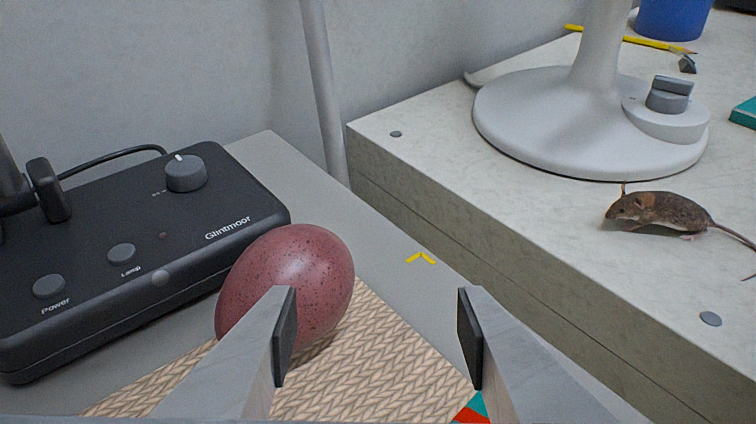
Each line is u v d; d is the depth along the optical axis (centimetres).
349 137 54.2
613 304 34.5
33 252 29.6
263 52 46.8
